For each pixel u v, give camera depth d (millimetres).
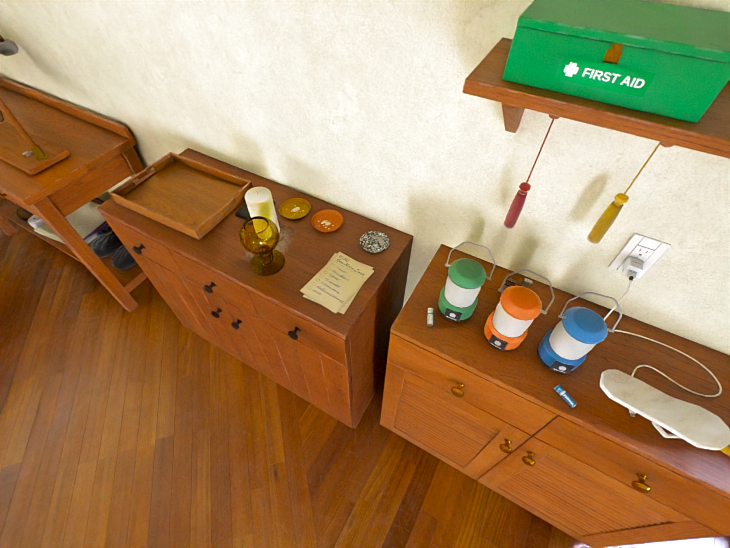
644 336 916
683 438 727
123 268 1934
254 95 1090
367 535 1364
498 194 904
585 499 1048
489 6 654
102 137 1597
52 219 1468
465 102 791
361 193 1145
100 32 1251
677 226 746
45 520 1394
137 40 1184
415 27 739
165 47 1141
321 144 1089
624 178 735
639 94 487
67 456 1533
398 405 1292
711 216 703
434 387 1037
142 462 1519
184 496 1443
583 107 513
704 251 753
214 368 1777
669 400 762
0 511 1412
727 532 795
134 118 1521
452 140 867
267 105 1091
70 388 1716
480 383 893
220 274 1073
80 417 1633
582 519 1166
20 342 1866
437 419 1195
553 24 483
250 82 1063
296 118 1068
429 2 697
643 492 796
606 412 799
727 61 426
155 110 1404
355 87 901
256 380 1739
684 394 824
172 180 1317
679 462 737
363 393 1449
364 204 1172
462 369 890
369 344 1205
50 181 1405
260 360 1526
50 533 1369
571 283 976
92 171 1536
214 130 1303
